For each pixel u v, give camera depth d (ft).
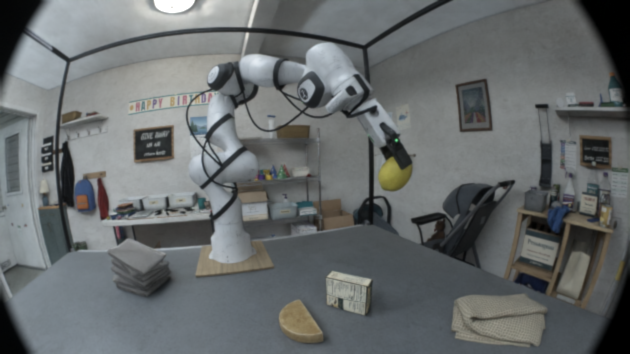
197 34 5.204
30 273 3.068
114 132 5.806
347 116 1.524
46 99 3.786
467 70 4.768
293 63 2.113
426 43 5.902
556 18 1.473
